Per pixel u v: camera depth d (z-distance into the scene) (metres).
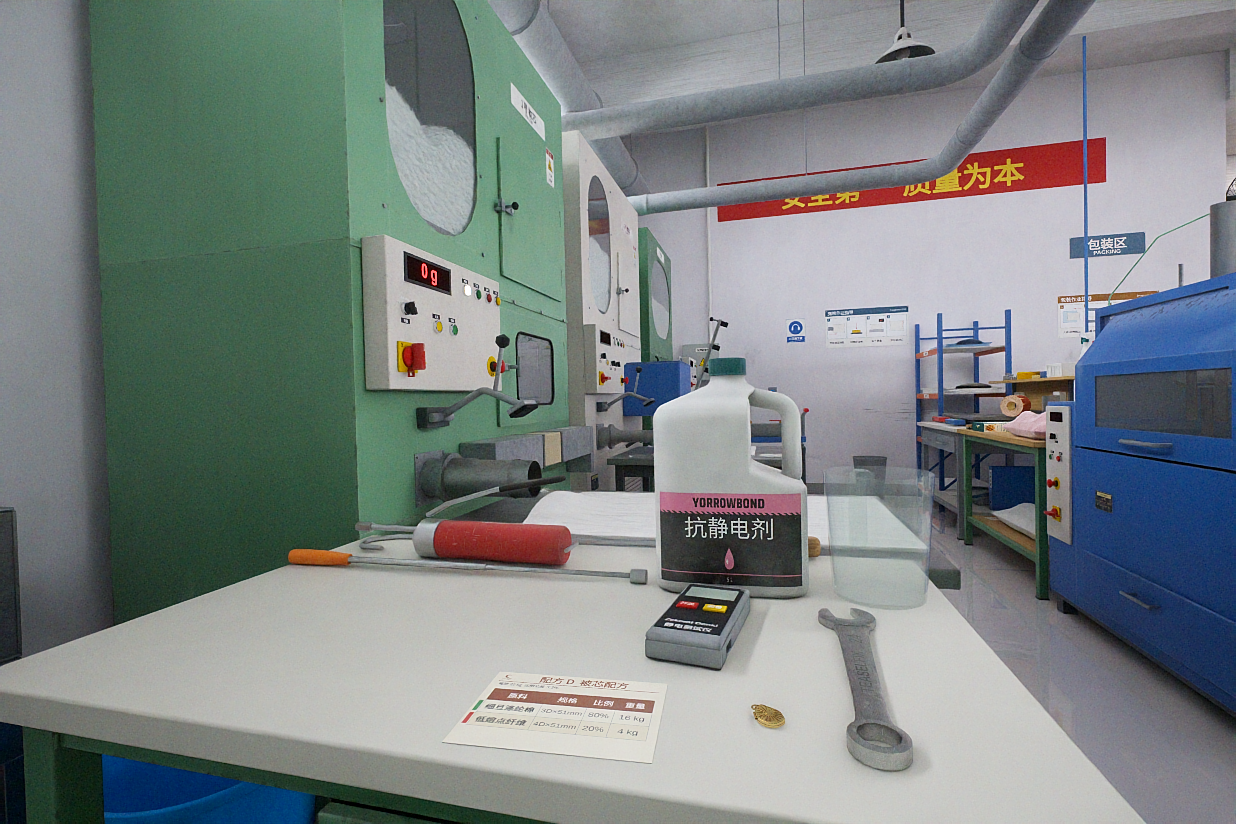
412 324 1.262
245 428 1.245
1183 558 1.872
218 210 1.250
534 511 1.225
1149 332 2.125
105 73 1.328
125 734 0.455
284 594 0.726
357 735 0.411
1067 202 5.449
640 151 6.515
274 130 1.206
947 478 5.687
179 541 1.303
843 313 5.989
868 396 5.948
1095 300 5.406
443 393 1.490
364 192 1.209
